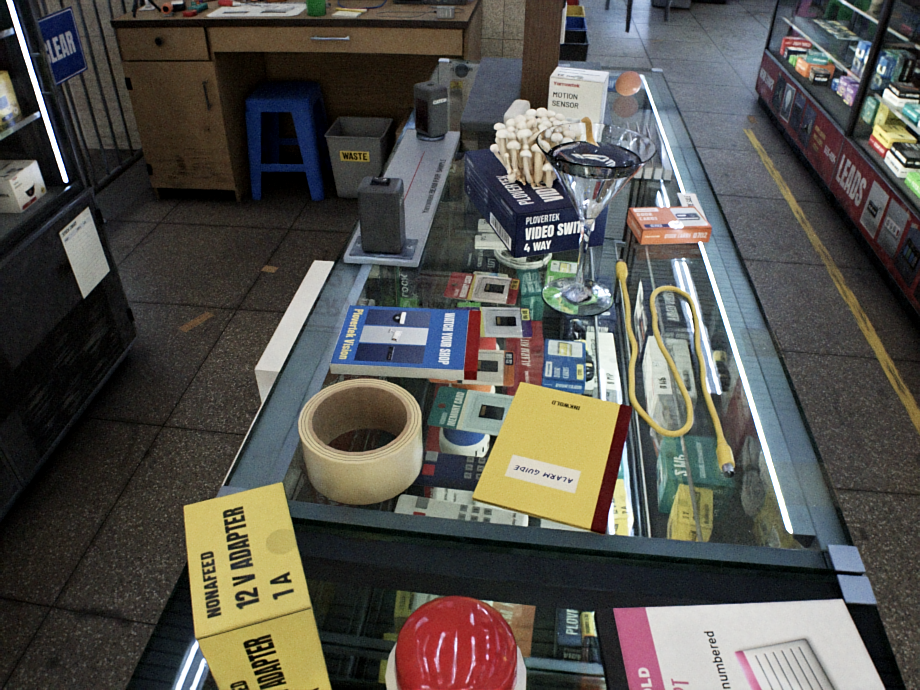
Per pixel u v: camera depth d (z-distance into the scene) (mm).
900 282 2423
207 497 1771
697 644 437
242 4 2804
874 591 1528
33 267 1673
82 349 1903
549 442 592
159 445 1918
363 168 3042
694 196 983
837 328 2347
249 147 3018
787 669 422
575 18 3717
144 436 1946
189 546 379
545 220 822
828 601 459
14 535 1664
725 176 3359
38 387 1727
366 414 602
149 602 1524
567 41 3500
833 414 2003
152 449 1906
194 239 2863
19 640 1441
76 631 1462
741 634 442
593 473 564
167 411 2029
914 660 1391
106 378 2031
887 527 1671
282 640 361
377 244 816
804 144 3417
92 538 1662
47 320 1743
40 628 1465
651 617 454
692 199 975
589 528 520
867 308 2445
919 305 2287
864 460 1854
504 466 571
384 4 2786
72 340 1855
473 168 933
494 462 574
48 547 1638
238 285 2575
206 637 338
